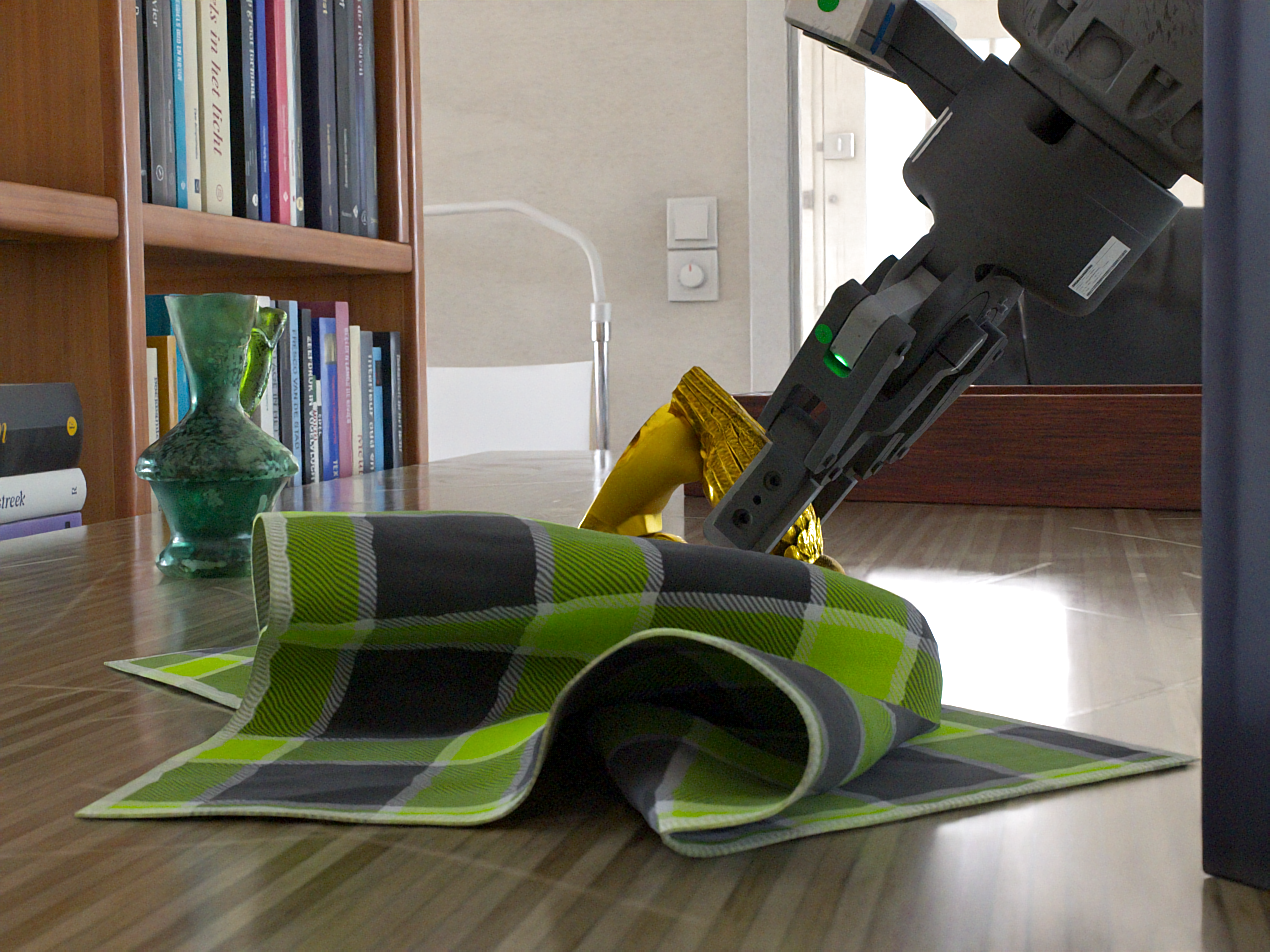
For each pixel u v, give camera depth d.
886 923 0.292
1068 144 0.556
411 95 1.721
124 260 1.190
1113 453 1.017
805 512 0.626
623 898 0.307
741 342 3.100
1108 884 0.311
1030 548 0.827
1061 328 2.264
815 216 6.628
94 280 1.194
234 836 0.351
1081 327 2.260
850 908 0.300
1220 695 0.310
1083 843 0.337
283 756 0.414
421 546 0.418
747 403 1.127
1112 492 1.019
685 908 0.301
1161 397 1.002
